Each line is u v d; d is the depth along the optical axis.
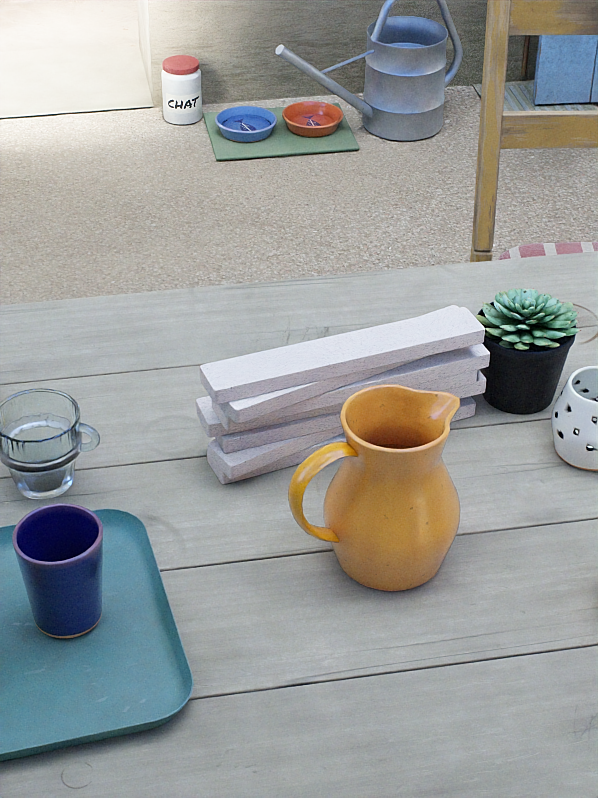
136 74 3.978
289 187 3.488
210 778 1.163
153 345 1.648
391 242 3.285
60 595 1.236
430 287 1.751
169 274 3.171
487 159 2.296
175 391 1.579
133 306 1.712
